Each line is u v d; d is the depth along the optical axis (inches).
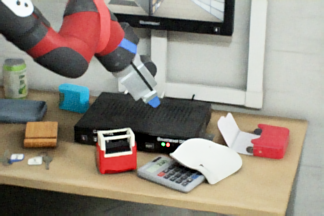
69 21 75.26
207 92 101.78
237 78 101.21
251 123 99.90
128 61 79.05
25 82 103.87
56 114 101.43
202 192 86.13
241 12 98.11
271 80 100.34
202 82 102.41
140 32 101.83
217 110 102.87
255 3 96.44
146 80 80.52
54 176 88.61
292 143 95.62
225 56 100.53
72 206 113.14
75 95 101.18
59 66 73.05
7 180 88.81
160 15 97.23
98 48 76.89
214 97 101.81
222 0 94.93
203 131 96.21
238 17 98.41
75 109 101.85
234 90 101.02
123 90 104.18
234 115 101.72
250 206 83.90
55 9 103.21
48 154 92.76
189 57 101.60
